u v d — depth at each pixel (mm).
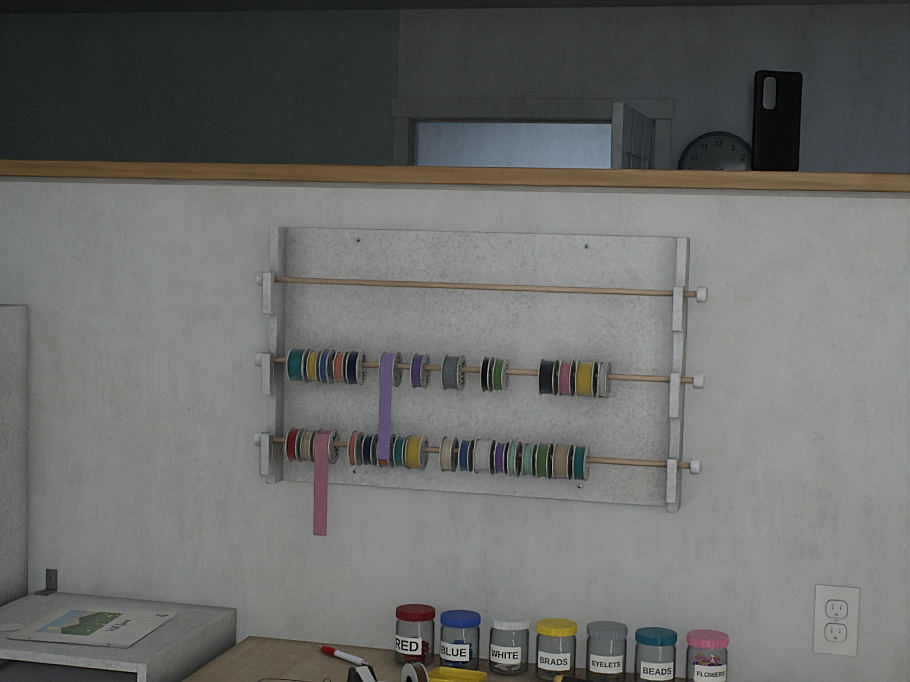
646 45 5678
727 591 2594
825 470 2539
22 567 2894
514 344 2642
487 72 5836
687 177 2541
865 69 5490
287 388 2753
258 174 2730
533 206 2629
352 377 2647
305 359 2676
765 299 2543
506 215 2642
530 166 8307
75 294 2859
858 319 2507
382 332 2700
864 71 5491
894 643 2531
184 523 2838
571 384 2559
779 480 2559
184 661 2599
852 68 5501
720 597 2598
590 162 8224
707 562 2599
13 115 6350
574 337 2614
